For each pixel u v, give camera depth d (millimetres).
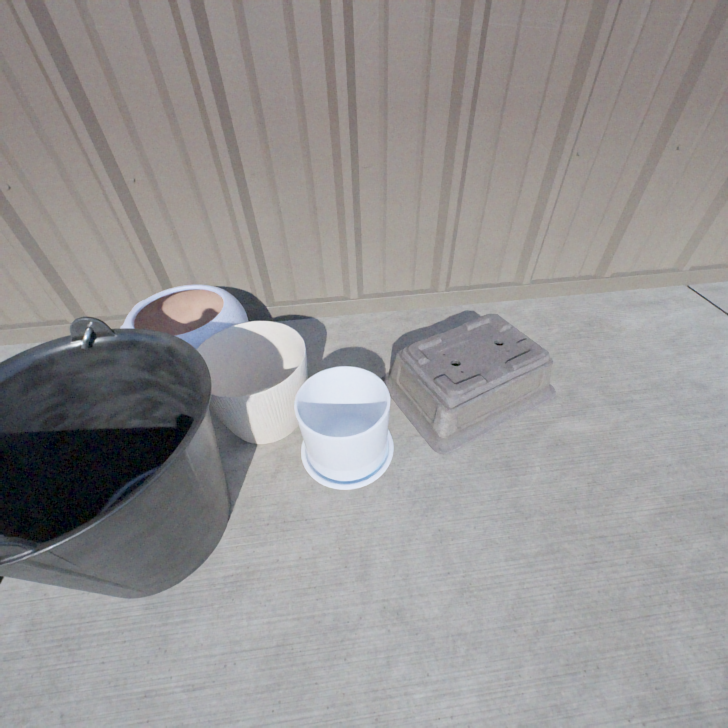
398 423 704
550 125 734
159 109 642
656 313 940
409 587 502
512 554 529
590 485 604
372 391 632
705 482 603
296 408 558
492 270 951
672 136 760
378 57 630
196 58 589
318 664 444
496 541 543
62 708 420
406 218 829
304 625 473
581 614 475
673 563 516
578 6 615
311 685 430
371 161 740
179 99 636
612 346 852
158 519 384
